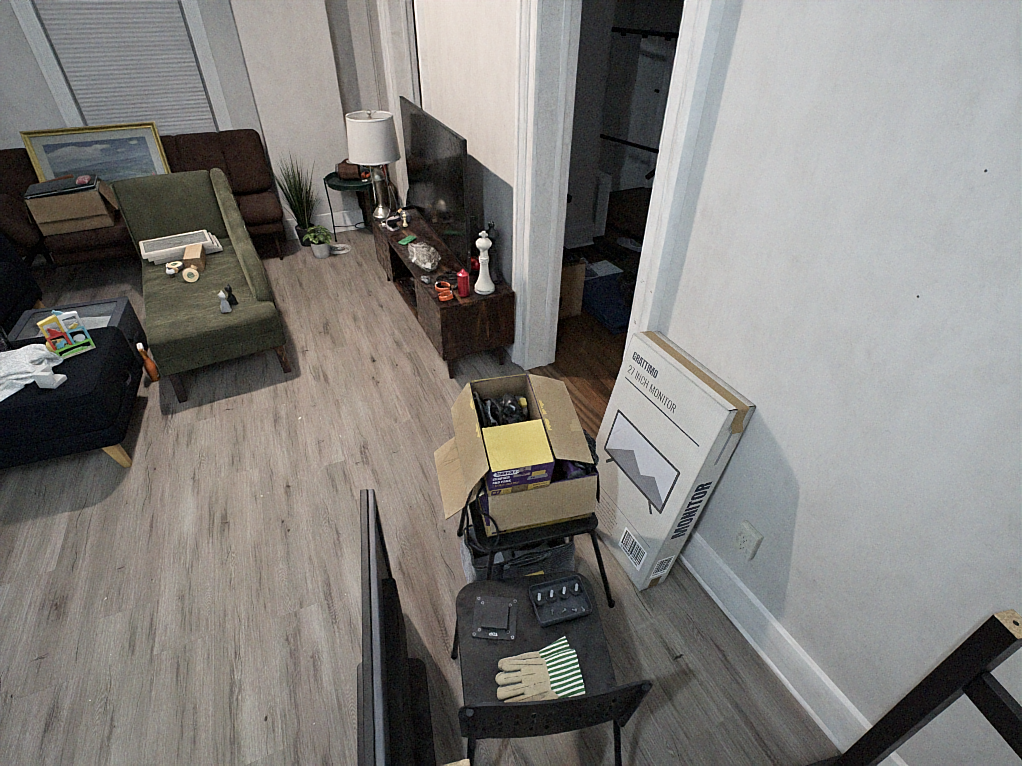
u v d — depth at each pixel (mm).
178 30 3751
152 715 1630
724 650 1803
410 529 2182
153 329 2640
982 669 889
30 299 3266
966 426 1071
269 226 3966
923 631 1268
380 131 3187
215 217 3497
